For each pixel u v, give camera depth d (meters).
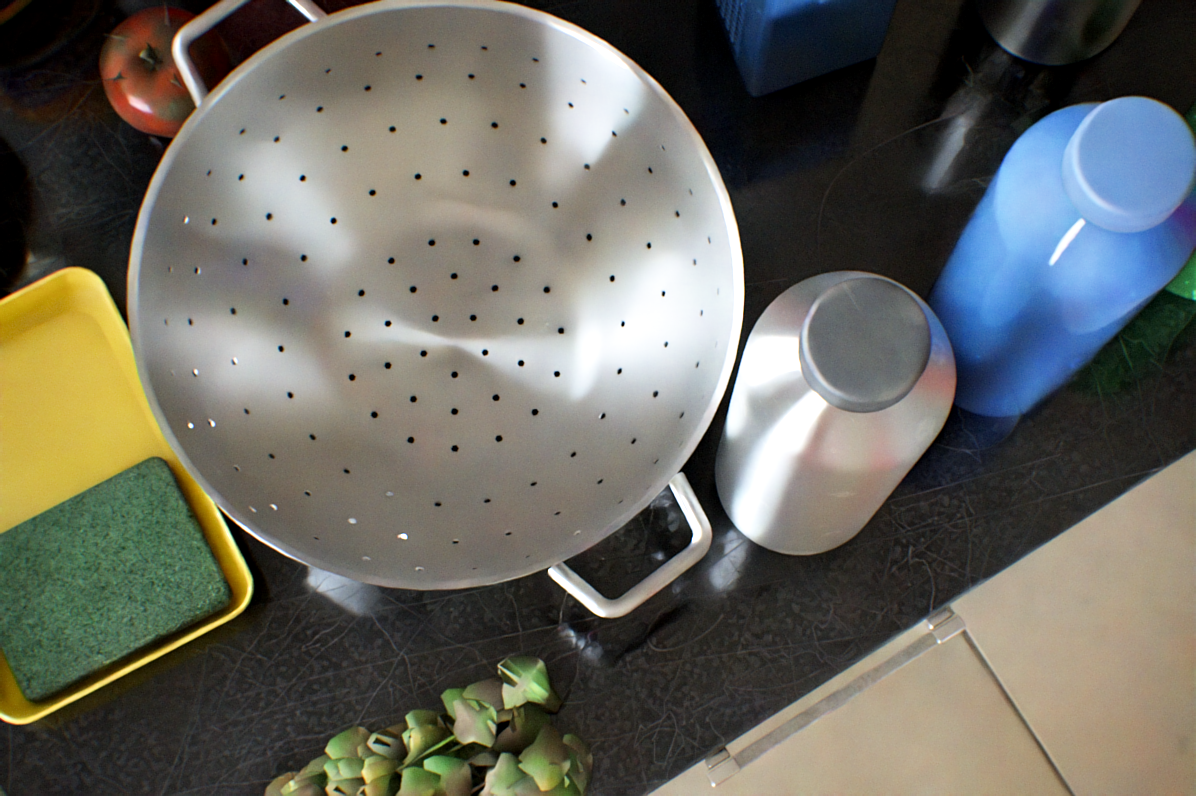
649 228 0.914
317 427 0.921
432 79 0.912
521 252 0.945
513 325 0.939
